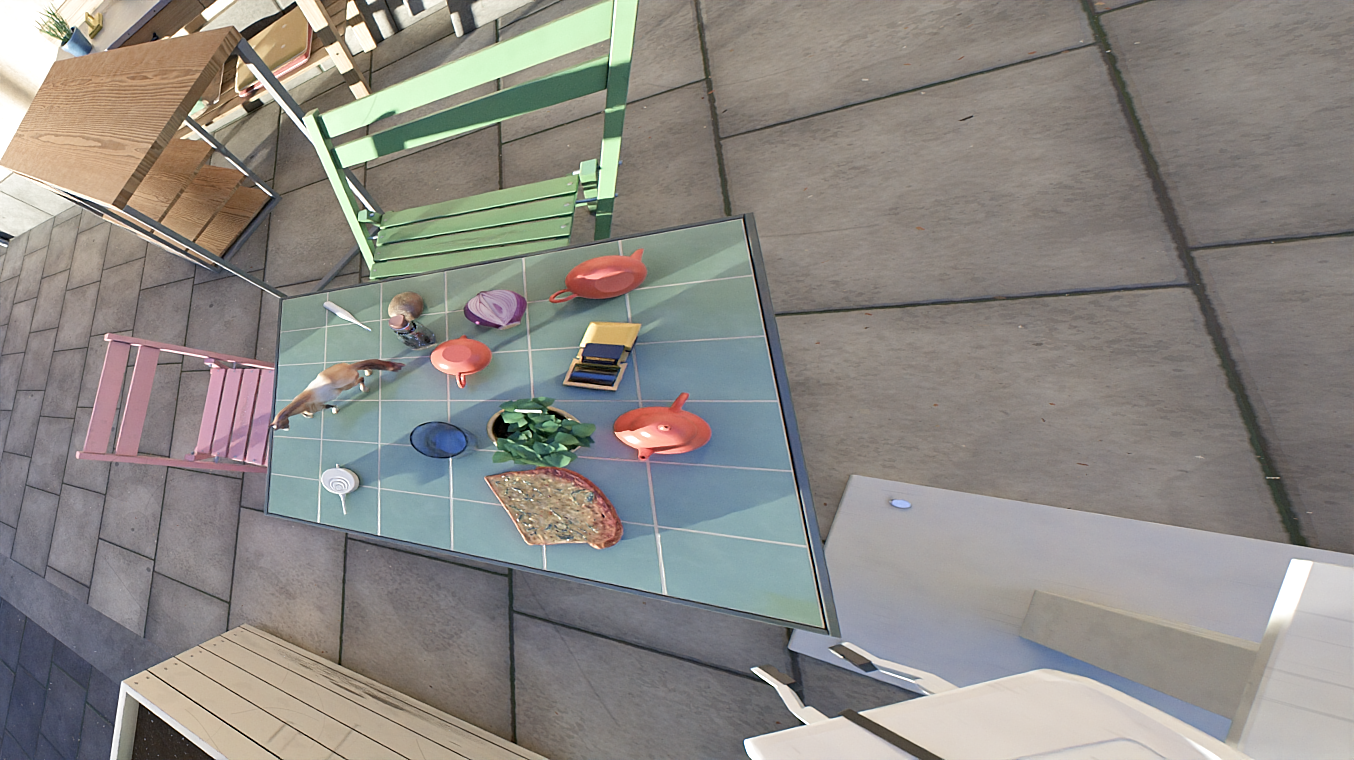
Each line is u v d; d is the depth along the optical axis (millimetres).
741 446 460
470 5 1399
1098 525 636
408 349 715
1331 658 315
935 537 716
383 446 704
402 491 669
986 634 670
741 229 498
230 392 1252
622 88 636
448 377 665
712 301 500
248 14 1668
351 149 892
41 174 1341
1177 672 485
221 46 862
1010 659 654
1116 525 628
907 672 314
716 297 498
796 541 423
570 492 532
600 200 790
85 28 1732
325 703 1050
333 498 738
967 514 703
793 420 442
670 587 469
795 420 441
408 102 771
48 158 1335
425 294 718
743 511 449
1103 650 553
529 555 552
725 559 449
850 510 774
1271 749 320
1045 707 271
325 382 672
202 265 2065
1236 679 444
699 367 494
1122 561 620
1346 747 307
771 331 465
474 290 670
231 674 1142
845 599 757
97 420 1127
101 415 1132
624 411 526
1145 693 591
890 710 303
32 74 2077
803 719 326
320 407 705
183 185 1639
